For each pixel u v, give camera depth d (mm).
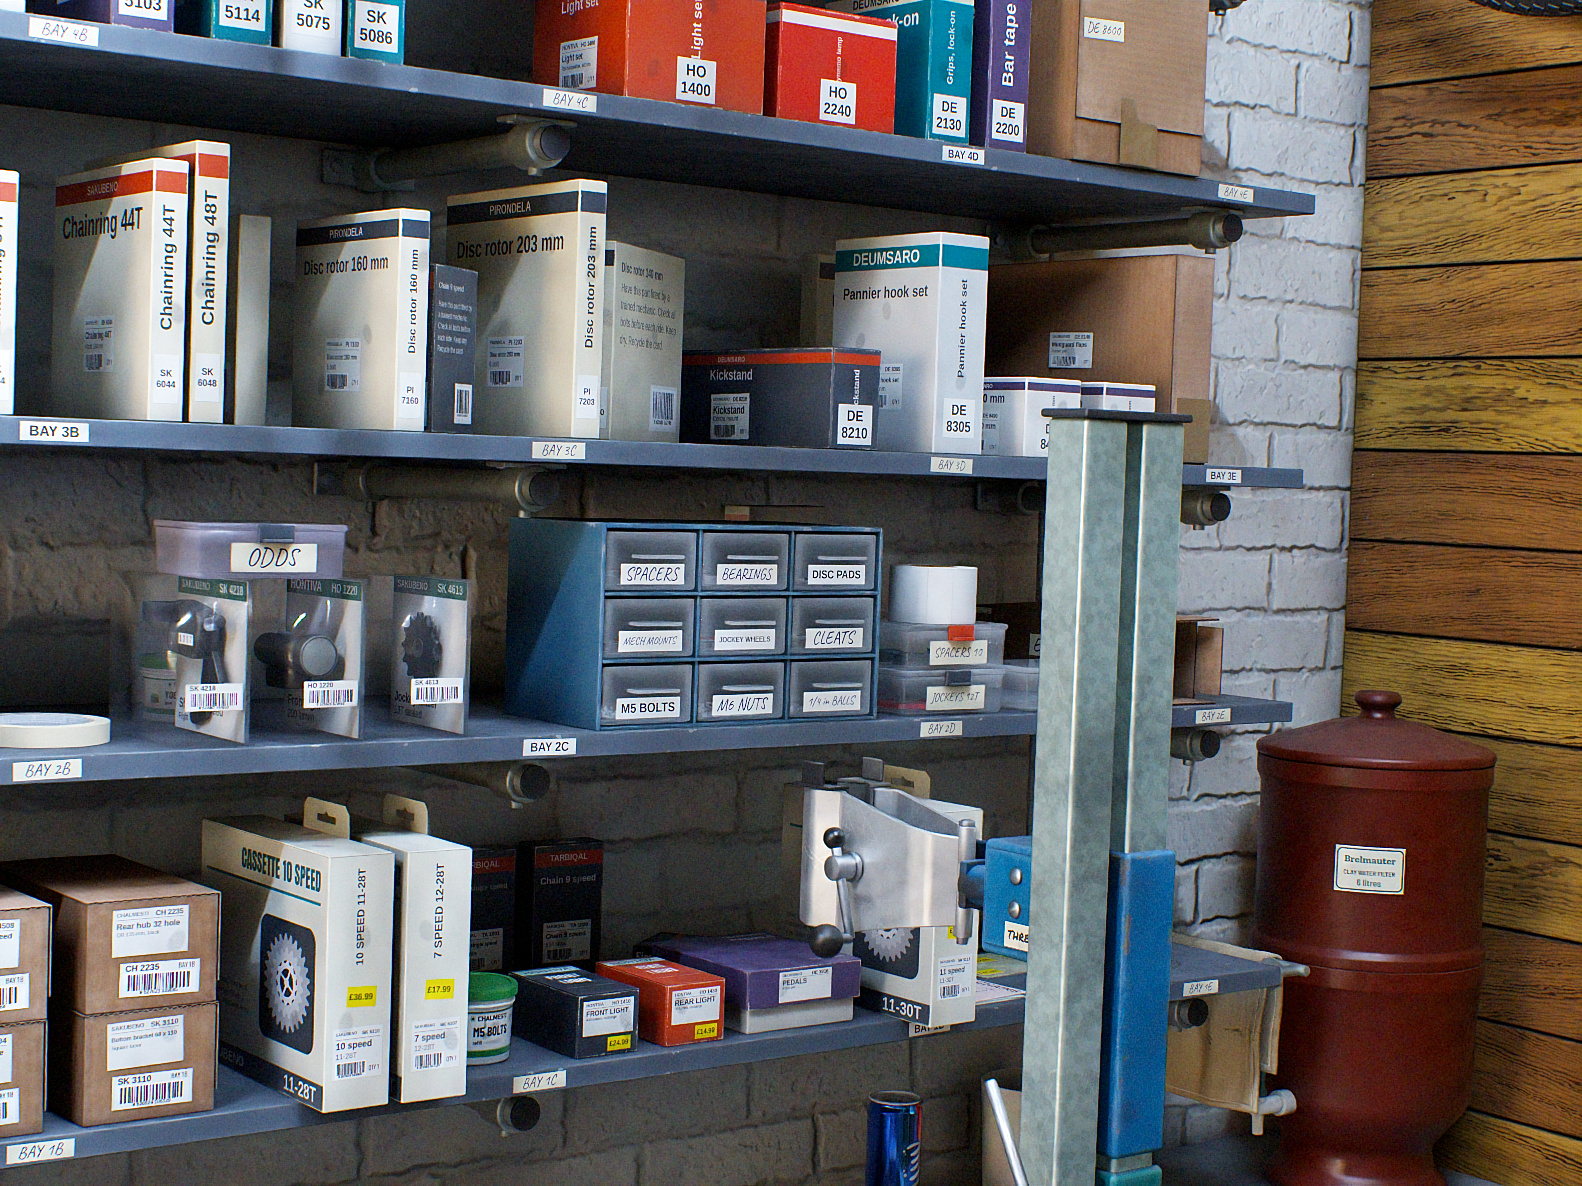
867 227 2642
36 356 2108
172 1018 1860
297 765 1901
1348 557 3141
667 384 2268
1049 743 1721
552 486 2047
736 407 2311
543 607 2139
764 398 2277
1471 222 2990
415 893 1922
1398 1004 2740
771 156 2247
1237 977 2560
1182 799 2989
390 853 1912
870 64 2207
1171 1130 3014
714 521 2263
